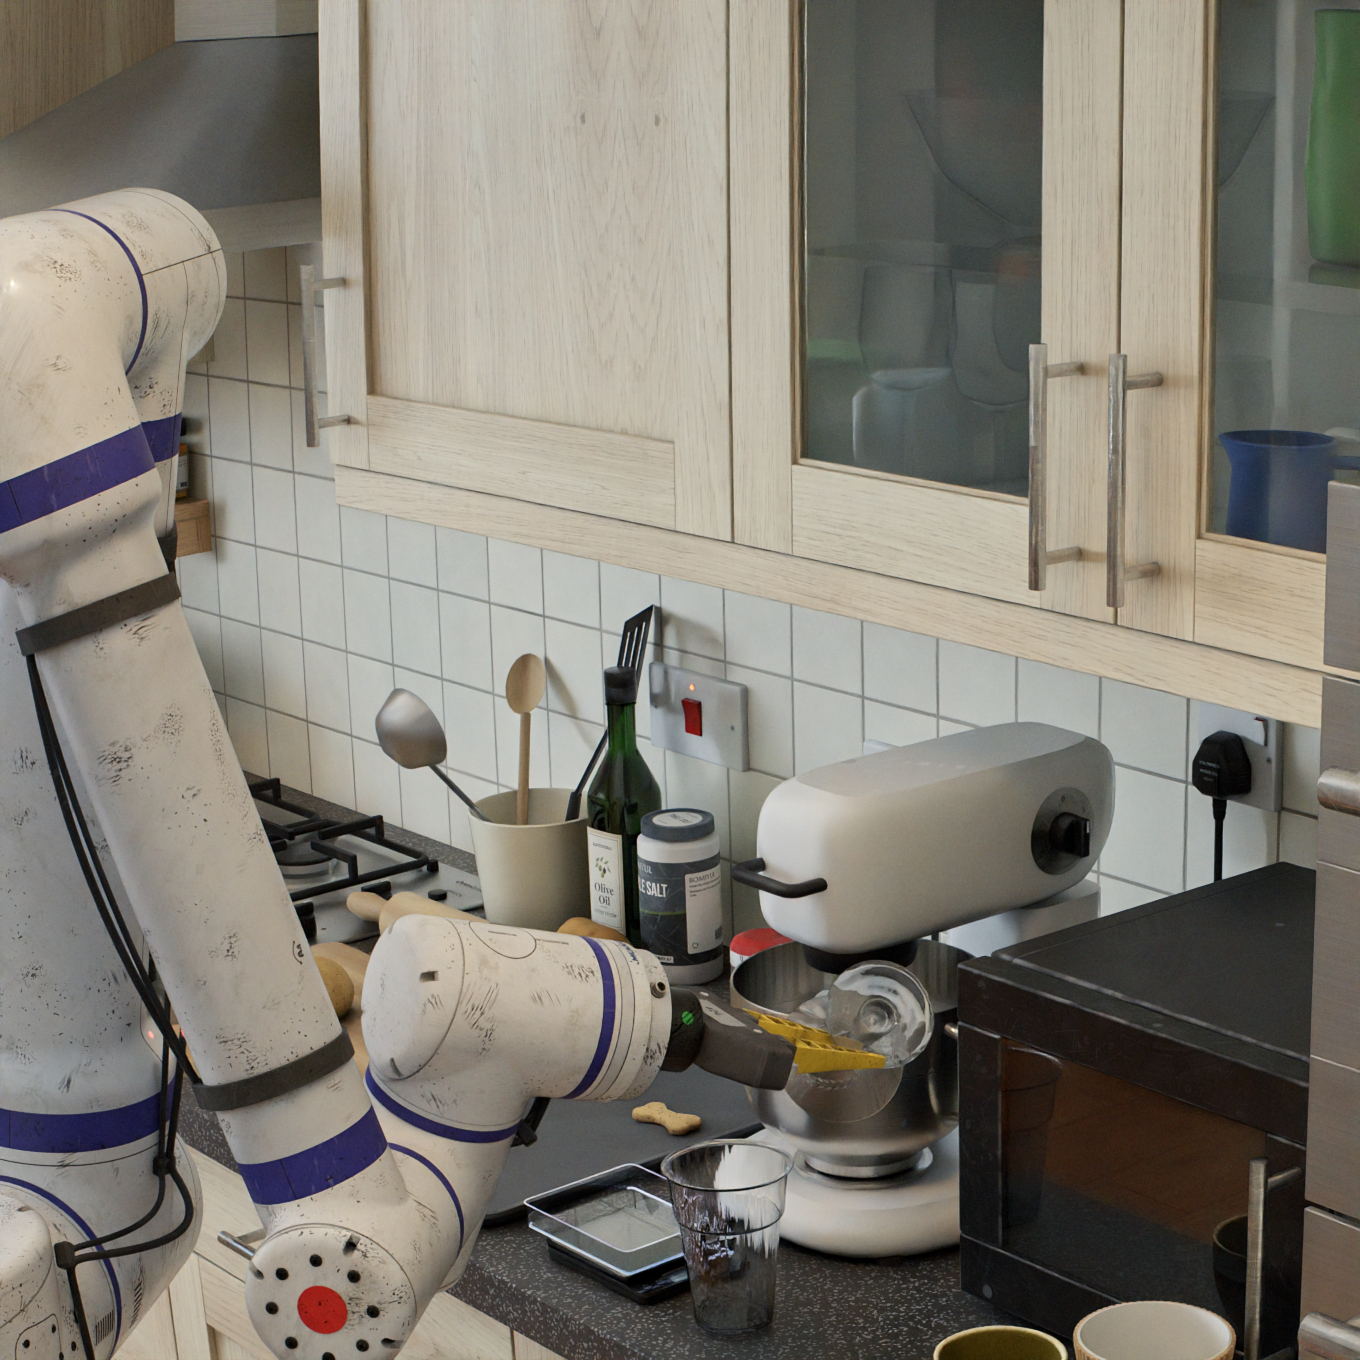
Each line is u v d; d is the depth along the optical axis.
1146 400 1.954
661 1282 2.227
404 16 2.439
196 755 1.578
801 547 2.236
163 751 1.566
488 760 3.193
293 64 2.785
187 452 3.477
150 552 1.557
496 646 3.128
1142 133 1.892
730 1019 1.881
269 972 1.617
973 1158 2.162
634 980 1.809
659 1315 2.201
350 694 3.363
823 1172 2.347
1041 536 1.999
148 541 1.557
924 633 2.173
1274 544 1.919
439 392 2.535
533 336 2.419
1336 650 1.536
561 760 3.095
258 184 2.659
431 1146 1.764
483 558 3.105
